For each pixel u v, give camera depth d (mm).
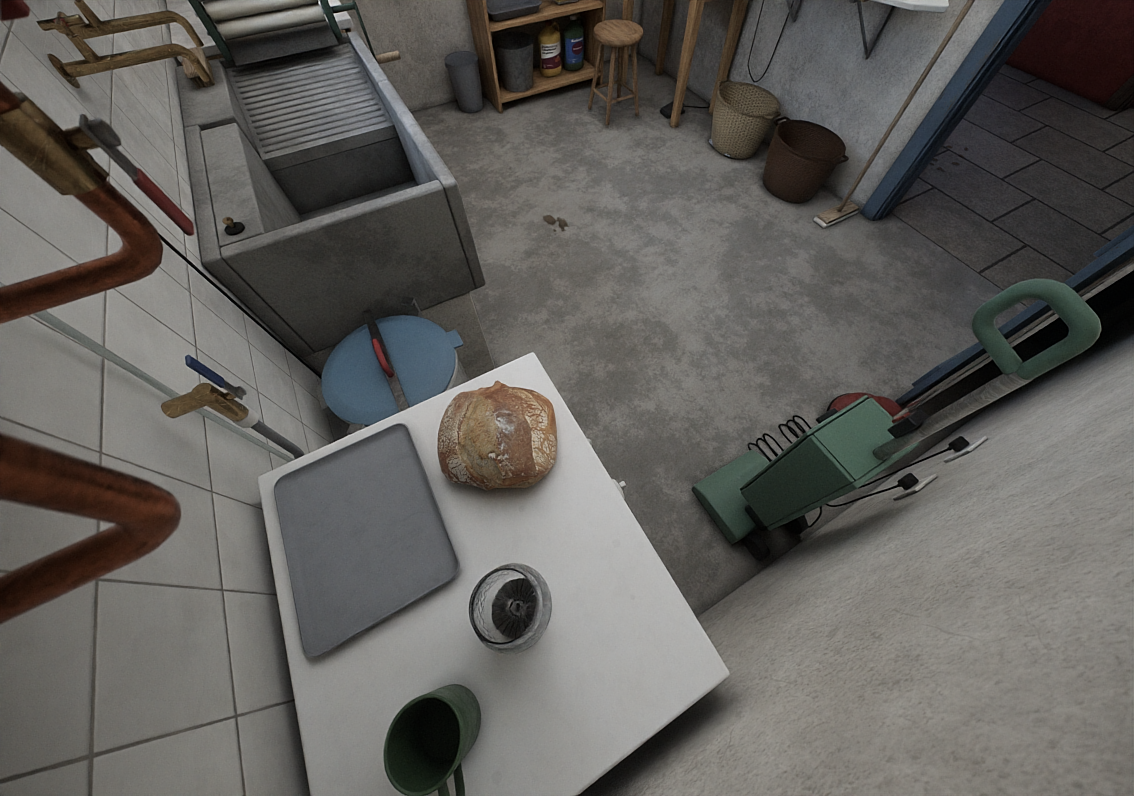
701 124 2751
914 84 1850
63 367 442
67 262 514
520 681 504
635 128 2722
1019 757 220
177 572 459
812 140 2291
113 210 274
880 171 2122
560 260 2091
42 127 233
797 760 332
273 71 1314
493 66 2570
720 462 1549
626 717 486
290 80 1310
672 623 536
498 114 2802
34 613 321
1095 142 2664
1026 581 367
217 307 827
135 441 487
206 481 568
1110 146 2641
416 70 2650
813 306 1943
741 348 1817
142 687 370
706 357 1792
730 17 2481
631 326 1877
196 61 759
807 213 2288
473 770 462
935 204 2334
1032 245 2165
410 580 555
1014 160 2557
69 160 246
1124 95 2798
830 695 392
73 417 427
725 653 732
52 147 238
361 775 459
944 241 2177
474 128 2712
